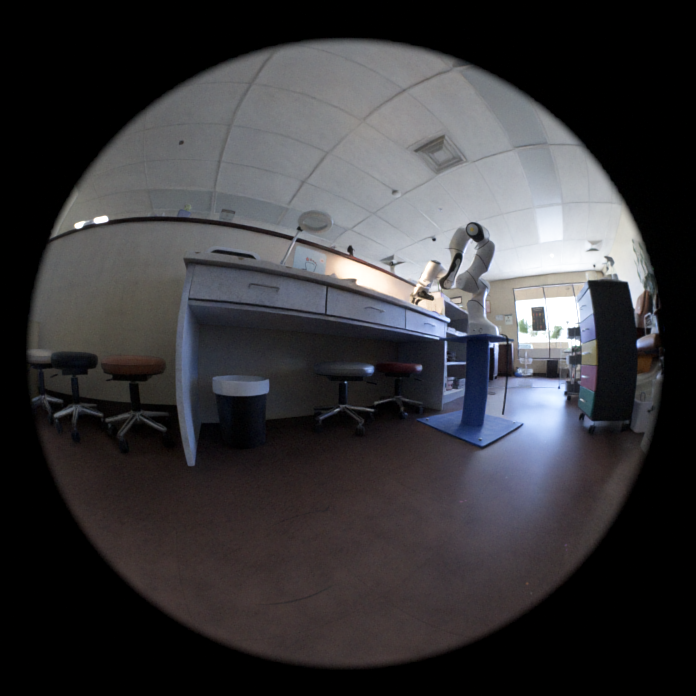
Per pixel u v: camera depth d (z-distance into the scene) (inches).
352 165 64.53
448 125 30.03
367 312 34.78
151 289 25.63
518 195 52.60
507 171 41.01
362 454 27.81
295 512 14.16
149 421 18.85
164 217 23.71
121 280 20.20
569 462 11.73
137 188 33.60
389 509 14.97
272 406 42.60
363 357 58.64
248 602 3.28
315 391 49.28
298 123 37.08
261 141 43.56
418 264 170.13
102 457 8.33
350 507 15.52
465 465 21.41
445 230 109.75
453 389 69.80
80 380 12.90
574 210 31.77
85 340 14.36
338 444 31.43
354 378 39.45
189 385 22.62
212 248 24.22
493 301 176.39
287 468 22.39
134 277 22.42
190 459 17.52
